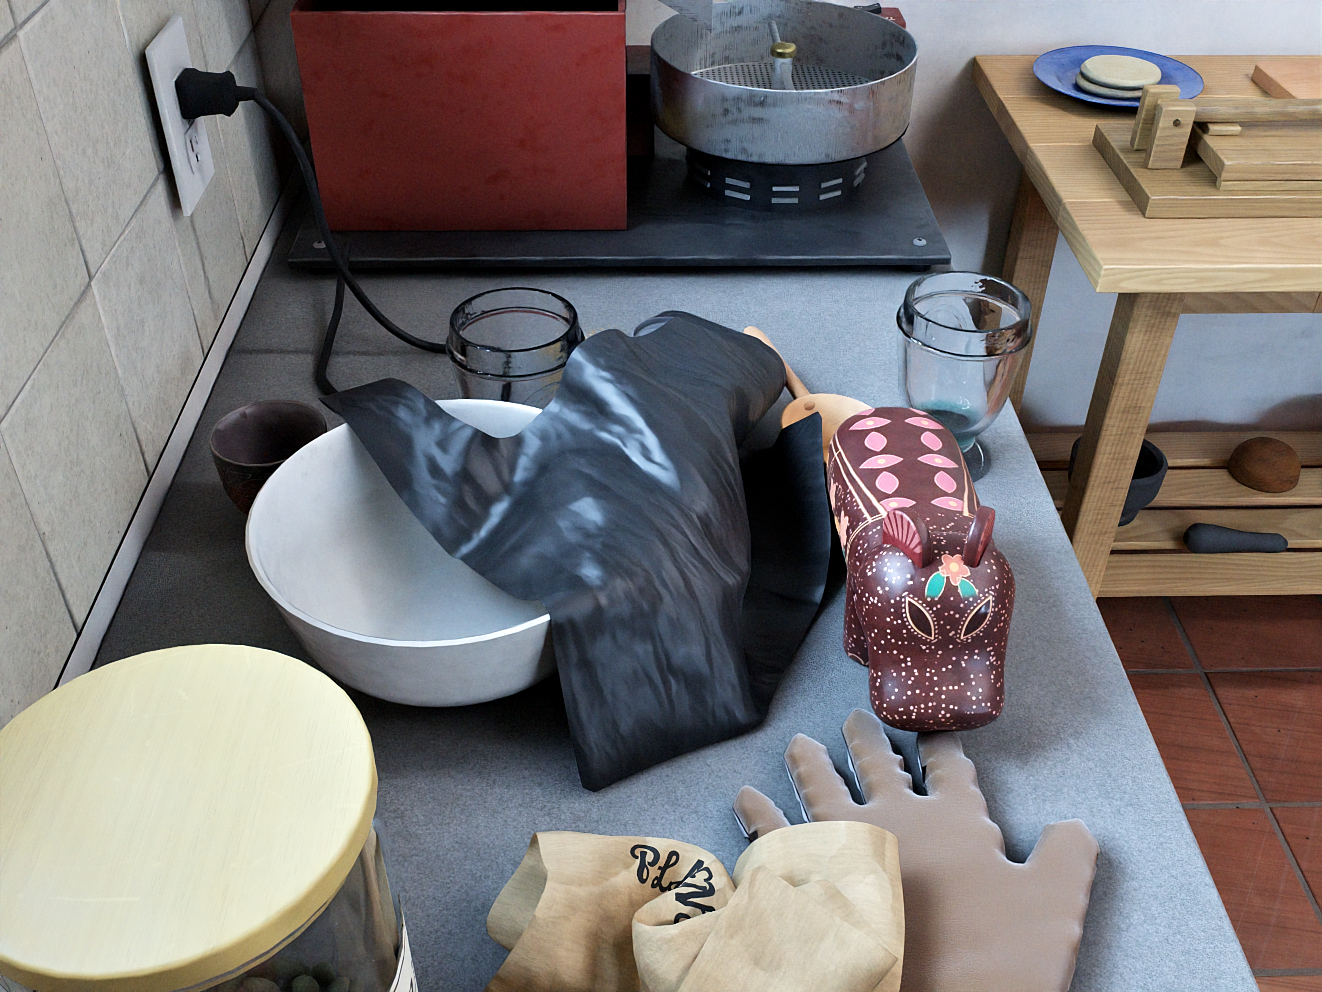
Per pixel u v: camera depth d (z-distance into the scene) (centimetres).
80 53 77.5
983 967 60.0
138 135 86.7
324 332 107.4
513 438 80.6
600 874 59.2
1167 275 131.2
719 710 72.2
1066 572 85.0
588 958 58.2
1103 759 72.7
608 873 59.5
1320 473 202.9
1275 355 209.2
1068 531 167.7
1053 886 63.8
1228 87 168.4
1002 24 175.0
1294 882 168.5
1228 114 140.5
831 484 80.3
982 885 63.7
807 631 80.4
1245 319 204.9
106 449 80.8
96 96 79.8
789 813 69.5
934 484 75.5
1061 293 201.0
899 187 125.0
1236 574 184.1
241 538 86.8
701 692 71.6
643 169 127.7
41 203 72.1
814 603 81.6
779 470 88.5
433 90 108.9
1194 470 203.2
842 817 66.7
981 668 69.6
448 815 69.2
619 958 59.4
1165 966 62.6
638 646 69.4
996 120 166.8
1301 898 166.6
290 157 126.4
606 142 112.1
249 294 112.1
